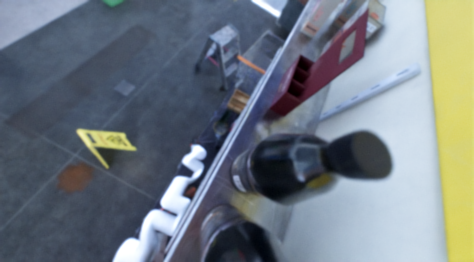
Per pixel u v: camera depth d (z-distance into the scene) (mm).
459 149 170
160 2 2917
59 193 1684
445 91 212
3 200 1564
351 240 240
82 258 1564
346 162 110
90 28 2403
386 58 387
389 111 299
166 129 2180
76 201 1696
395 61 354
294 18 3221
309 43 617
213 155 1320
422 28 333
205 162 1285
